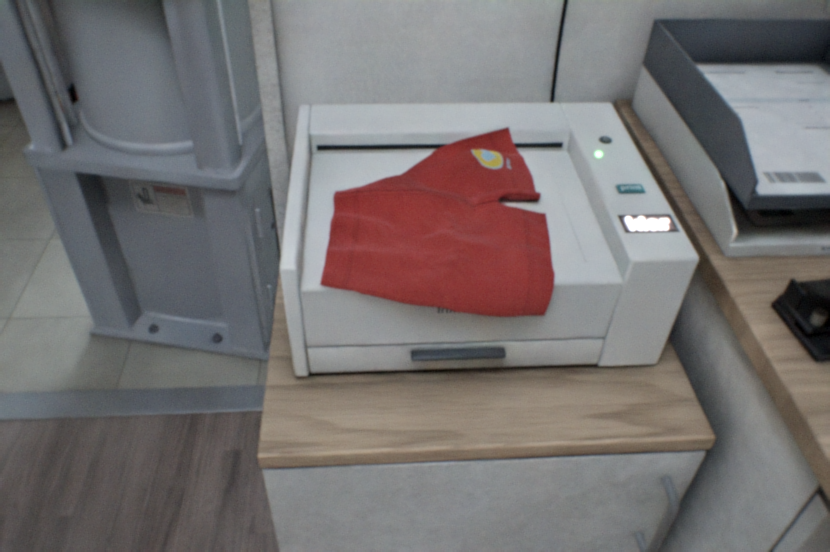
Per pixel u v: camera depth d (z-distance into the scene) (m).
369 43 0.926
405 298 0.658
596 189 0.753
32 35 1.179
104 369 1.543
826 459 0.548
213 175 1.258
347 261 0.679
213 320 1.634
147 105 1.240
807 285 0.632
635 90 0.999
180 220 1.442
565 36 0.938
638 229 0.693
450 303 0.663
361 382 0.742
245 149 1.327
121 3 1.119
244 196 1.304
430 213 0.730
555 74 0.950
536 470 0.718
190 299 1.599
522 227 0.730
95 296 1.550
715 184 0.745
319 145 0.826
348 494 0.724
